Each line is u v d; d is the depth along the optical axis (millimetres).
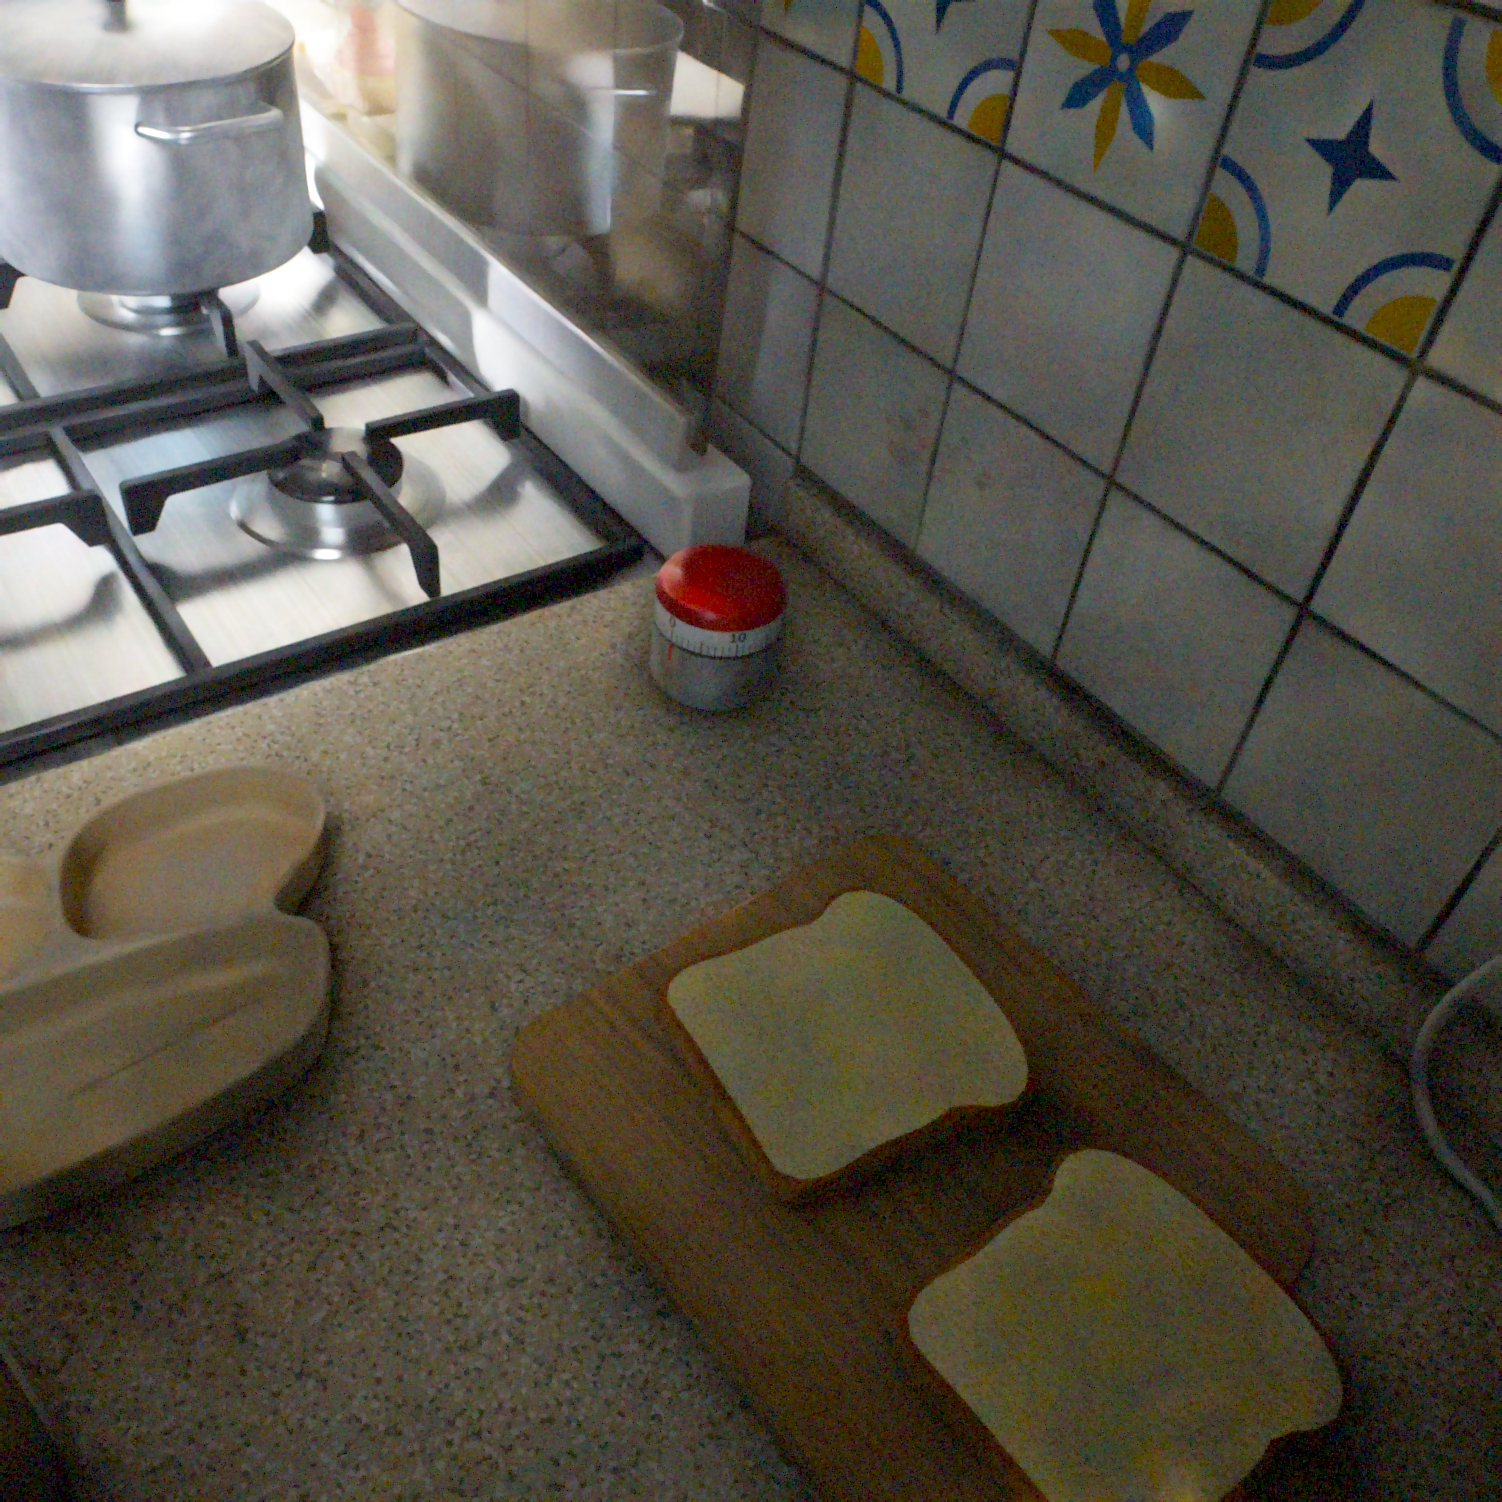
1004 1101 480
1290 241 477
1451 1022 518
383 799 602
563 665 679
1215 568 550
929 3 573
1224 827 584
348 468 749
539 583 738
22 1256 442
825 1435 405
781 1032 493
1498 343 431
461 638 687
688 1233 448
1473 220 425
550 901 568
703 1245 445
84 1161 439
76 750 627
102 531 717
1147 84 502
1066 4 518
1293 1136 516
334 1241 454
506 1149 484
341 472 764
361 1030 515
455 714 646
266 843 571
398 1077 501
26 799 584
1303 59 452
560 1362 432
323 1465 404
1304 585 518
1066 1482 389
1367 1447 434
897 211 631
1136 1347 419
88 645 680
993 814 628
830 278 685
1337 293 469
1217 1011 556
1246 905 582
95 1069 488
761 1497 408
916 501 687
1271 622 537
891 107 612
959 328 623
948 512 671
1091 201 542
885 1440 406
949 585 693
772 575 646
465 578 746
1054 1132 487
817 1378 417
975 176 585
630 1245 455
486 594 721
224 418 843
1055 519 613
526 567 758
